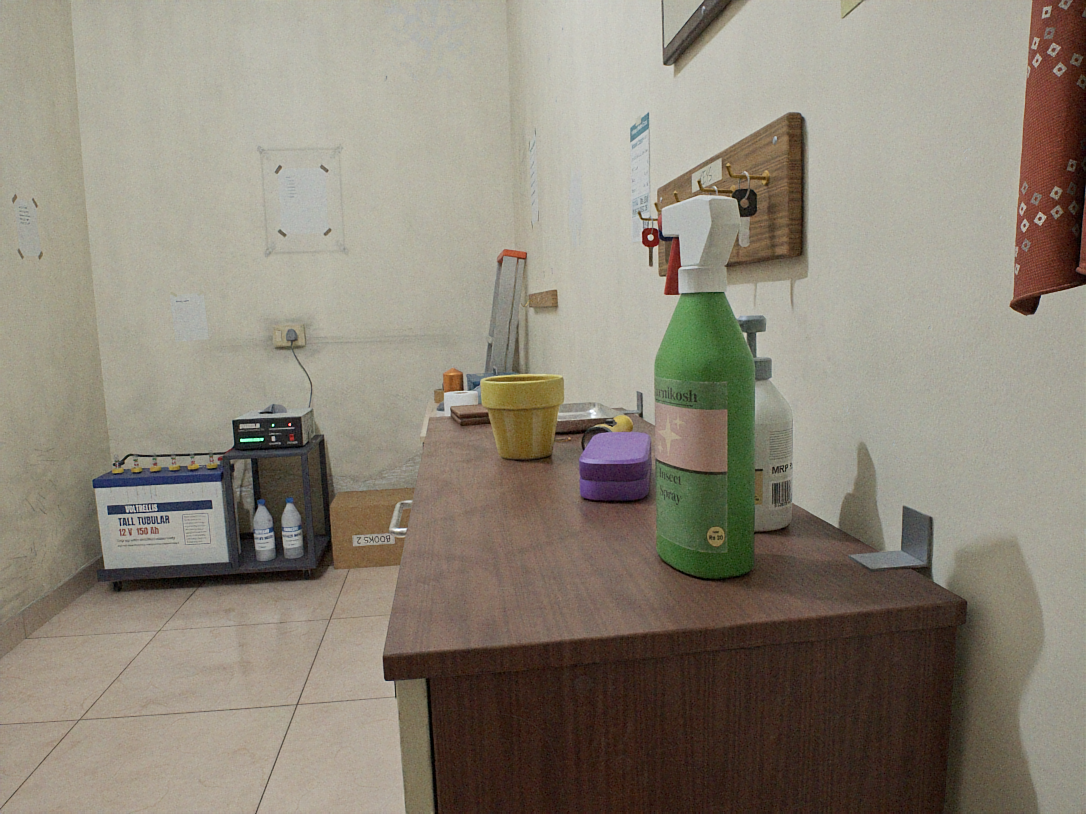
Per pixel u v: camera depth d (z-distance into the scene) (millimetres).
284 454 2990
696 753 435
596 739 426
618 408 1323
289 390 3418
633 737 428
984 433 438
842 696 443
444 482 795
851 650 440
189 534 3010
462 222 3423
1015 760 419
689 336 481
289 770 1792
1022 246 325
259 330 3368
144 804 1664
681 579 491
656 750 431
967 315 448
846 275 586
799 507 652
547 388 877
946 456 474
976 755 453
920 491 504
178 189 3249
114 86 3161
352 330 3421
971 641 456
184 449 3390
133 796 1693
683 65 951
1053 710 390
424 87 3328
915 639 444
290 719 2027
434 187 3388
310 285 3372
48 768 1802
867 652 441
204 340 3343
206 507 3005
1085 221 299
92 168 3191
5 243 2587
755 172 710
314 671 2305
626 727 427
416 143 3354
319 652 2437
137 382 3328
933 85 465
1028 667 408
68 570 2919
